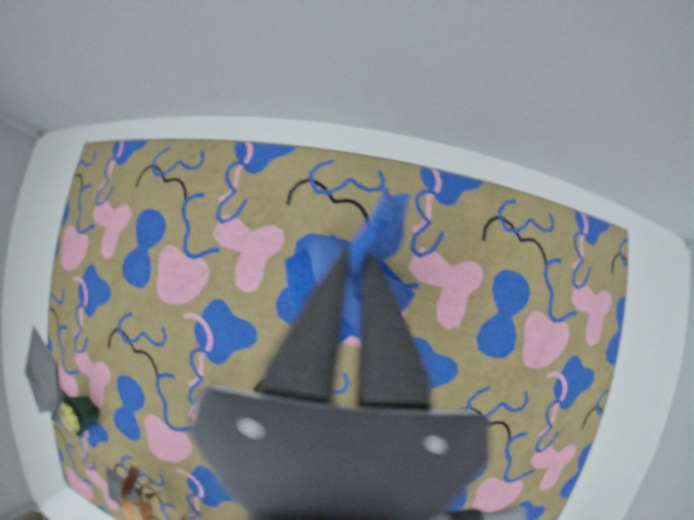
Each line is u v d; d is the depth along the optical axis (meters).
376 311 0.145
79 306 0.469
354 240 0.177
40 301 0.474
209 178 0.481
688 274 0.436
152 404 0.448
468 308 0.451
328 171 0.475
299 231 0.468
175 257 0.470
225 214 0.474
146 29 0.248
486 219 0.462
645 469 0.391
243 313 0.459
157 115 0.490
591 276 0.447
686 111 0.156
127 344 0.459
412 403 0.111
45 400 0.447
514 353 0.441
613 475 0.400
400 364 0.122
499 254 0.457
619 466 0.402
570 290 0.447
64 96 0.368
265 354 0.453
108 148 0.498
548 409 0.429
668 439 0.366
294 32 0.275
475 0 0.184
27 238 0.491
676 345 0.422
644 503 0.332
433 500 0.078
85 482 0.430
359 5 0.225
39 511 1.236
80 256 0.478
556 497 0.406
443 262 0.458
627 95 0.203
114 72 0.329
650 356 0.425
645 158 0.286
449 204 0.466
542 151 0.401
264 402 0.101
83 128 0.510
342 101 0.412
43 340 0.465
